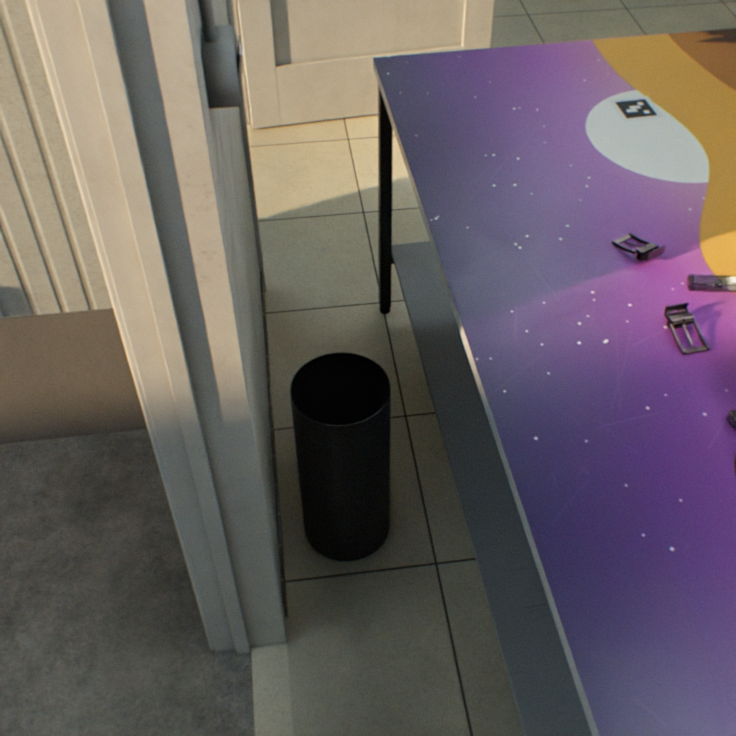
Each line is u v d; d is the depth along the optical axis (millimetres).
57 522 2155
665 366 1424
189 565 1690
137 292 1206
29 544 2112
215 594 1762
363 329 2616
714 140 1877
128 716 1829
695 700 1049
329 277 2777
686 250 1625
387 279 2567
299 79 3257
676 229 1668
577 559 1180
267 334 2591
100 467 2269
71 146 1048
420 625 1967
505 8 4070
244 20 3061
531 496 1250
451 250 1626
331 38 3190
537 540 1201
